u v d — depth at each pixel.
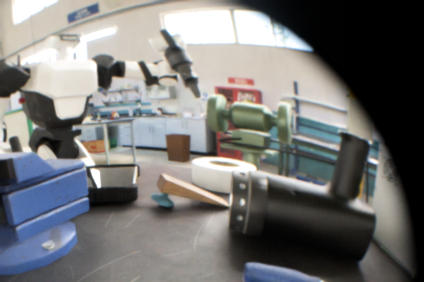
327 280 0.280
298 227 0.315
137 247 0.389
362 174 0.242
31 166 0.325
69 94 0.890
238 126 1.263
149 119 5.572
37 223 0.385
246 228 0.359
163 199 0.490
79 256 0.384
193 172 0.612
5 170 0.312
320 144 2.118
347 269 0.292
